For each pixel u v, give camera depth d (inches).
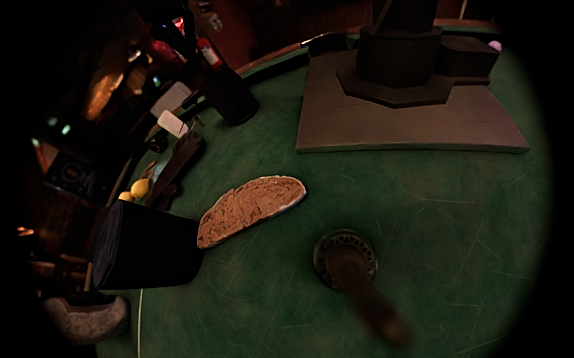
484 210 3.52
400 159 5.86
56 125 69.94
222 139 12.07
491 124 3.92
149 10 2.23
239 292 5.92
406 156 5.79
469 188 4.10
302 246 5.91
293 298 5.10
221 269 6.75
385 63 5.82
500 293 2.15
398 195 5.30
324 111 8.14
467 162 4.46
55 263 63.53
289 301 5.09
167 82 205.13
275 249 6.26
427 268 3.83
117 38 71.56
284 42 111.92
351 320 4.06
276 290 5.45
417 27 3.80
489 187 3.67
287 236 6.33
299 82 11.86
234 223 7.10
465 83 5.08
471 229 3.57
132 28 78.98
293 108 10.28
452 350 2.17
